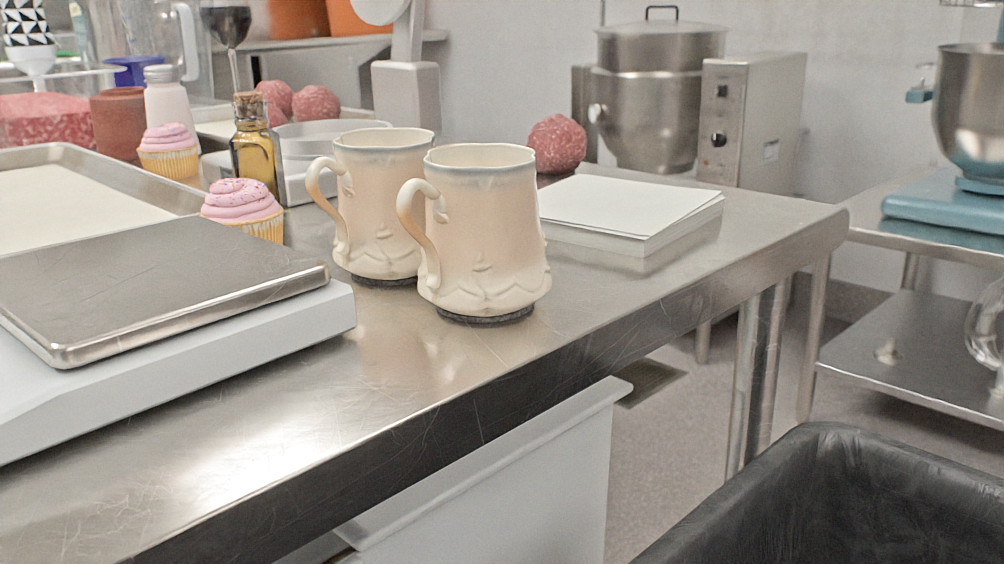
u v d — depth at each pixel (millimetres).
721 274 552
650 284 521
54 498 316
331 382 403
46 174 872
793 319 2697
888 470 607
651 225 590
